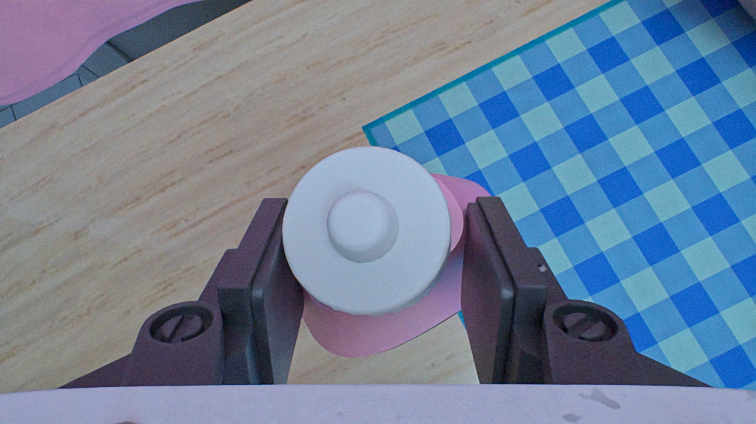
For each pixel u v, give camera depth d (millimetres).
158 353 72
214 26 362
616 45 325
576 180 311
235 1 967
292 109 342
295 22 355
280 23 356
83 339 327
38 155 357
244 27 359
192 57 359
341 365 306
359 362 305
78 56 361
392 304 94
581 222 306
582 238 304
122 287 331
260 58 353
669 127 311
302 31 353
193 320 80
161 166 345
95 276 334
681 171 305
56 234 343
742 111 308
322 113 339
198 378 67
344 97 340
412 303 102
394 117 332
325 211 99
